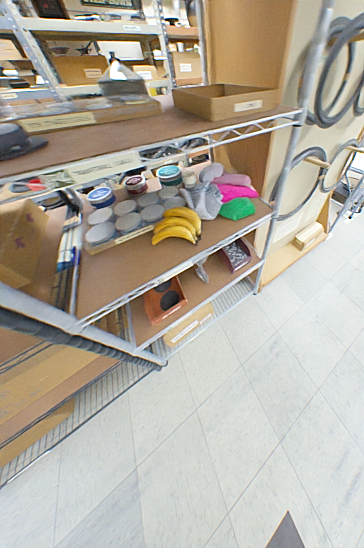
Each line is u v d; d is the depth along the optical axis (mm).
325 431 792
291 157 520
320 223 1562
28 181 1561
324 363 969
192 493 688
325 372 941
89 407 872
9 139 240
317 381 916
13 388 482
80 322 404
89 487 705
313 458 739
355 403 853
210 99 329
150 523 645
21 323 321
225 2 559
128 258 529
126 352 651
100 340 487
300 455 746
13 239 481
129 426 822
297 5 415
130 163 268
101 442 789
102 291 453
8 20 975
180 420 831
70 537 631
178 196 738
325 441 771
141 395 898
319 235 1493
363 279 1328
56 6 1154
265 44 492
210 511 659
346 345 1026
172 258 523
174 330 891
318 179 956
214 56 708
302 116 439
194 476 716
